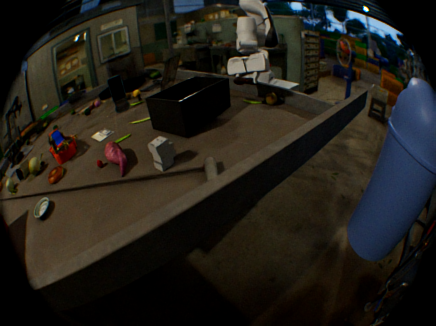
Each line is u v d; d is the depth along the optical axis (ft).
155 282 3.072
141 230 1.057
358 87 11.867
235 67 2.538
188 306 2.705
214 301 2.776
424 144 1.301
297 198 4.418
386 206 2.210
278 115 2.579
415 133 1.436
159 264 1.251
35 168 1.937
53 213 1.438
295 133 1.745
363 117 7.628
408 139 1.604
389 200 2.137
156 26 25.679
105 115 3.369
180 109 2.041
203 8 23.606
